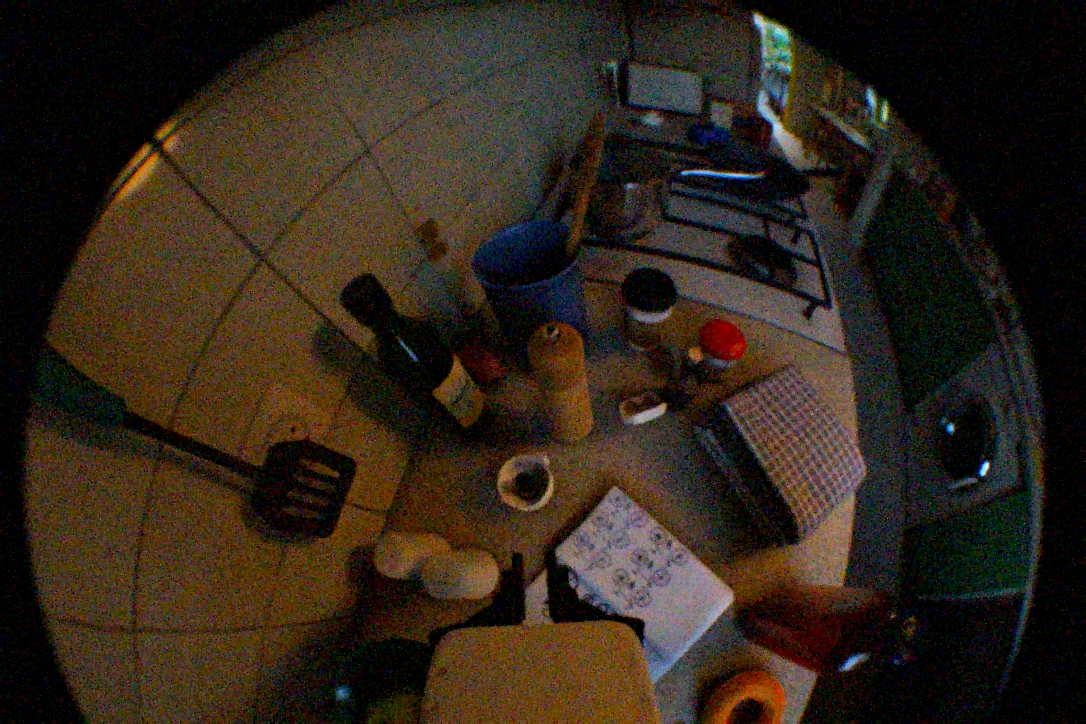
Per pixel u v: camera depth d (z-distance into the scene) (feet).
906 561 2.955
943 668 1.792
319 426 0.885
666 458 1.241
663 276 1.067
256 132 0.304
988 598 1.101
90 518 0.256
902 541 3.087
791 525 0.894
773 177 1.443
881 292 3.972
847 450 0.892
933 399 2.643
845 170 3.702
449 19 0.397
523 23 0.648
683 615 1.040
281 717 0.877
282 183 0.471
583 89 1.576
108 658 0.241
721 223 1.548
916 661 1.998
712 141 1.767
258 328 0.615
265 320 0.625
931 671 2.030
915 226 2.048
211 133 0.193
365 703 1.058
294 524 0.732
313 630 1.049
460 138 0.930
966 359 1.700
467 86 0.773
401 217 0.900
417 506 1.381
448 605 1.247
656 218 1.366
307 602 1.006
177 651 0.486
